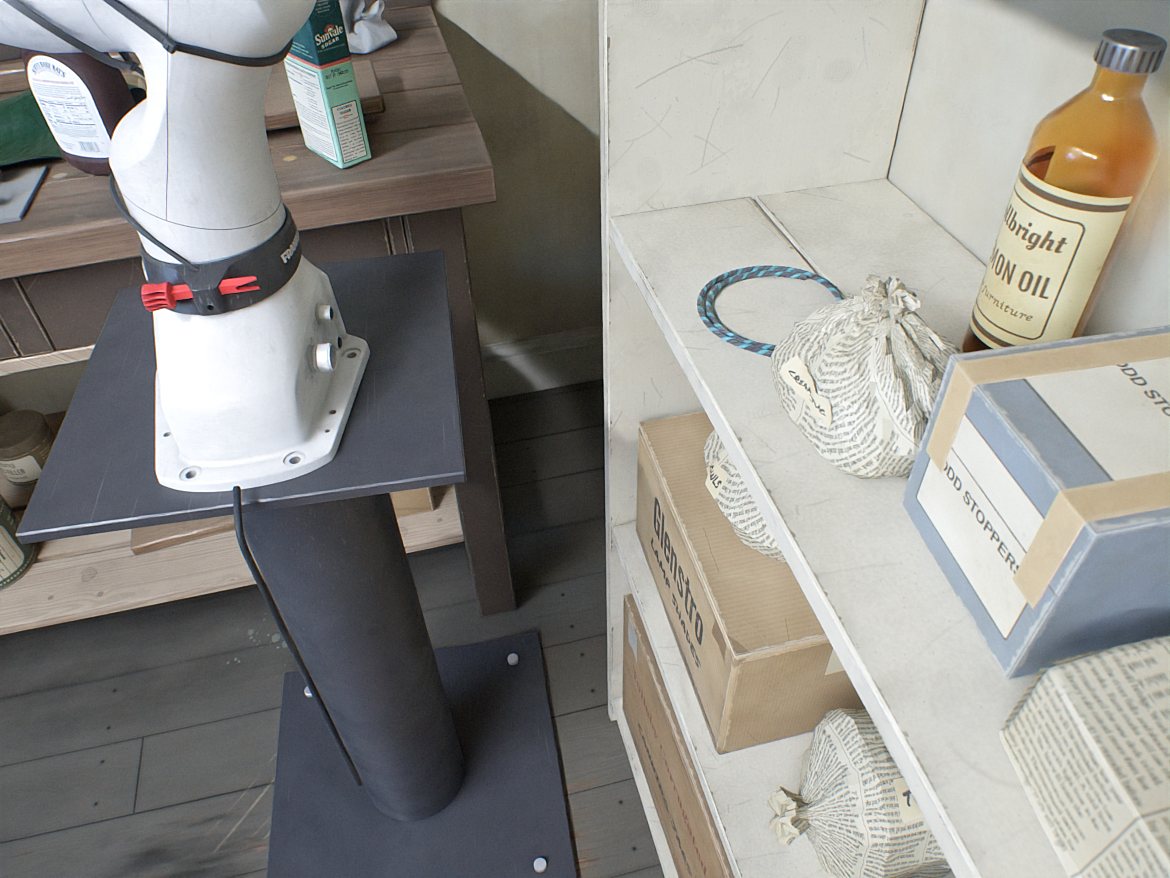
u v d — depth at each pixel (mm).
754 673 710
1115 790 300
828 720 696
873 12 676
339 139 897
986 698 392
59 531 608
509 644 1470
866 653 413
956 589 434
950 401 414
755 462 513
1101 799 308
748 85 694
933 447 437
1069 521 337
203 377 614
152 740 1362
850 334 486
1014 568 380
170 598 1347
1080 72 543
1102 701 324
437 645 1487
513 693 1399
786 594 729
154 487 636
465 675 1427
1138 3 488
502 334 1882
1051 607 357
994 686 396
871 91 725
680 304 639
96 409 706
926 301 635
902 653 412
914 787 374
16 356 974
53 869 1209
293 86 907
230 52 510
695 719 837
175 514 617
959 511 421
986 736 378
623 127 692
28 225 854
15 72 1138
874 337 476
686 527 789
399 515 1440
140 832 1250
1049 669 338
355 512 808
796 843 744
